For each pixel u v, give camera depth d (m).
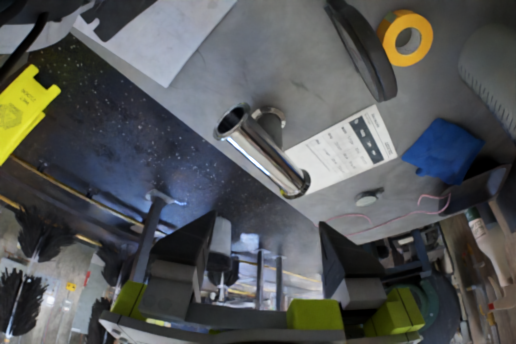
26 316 1.777
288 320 0.088
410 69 0.227
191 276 0.099
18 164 1.877
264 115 0.285
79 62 1.034
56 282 3.516
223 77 0.255
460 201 0.457
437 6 0.163
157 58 0.217
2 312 1.551
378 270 0.107
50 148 1.650
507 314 0.503
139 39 0.198
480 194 0.427
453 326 0.980
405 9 0.173
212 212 0.158
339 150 0.348
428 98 0.256
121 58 0.229
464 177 0.362
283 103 0.283
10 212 3.213
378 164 0.372
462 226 1.003
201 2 0.172
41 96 1.051
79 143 1.598
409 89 0.249
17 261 3.014
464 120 0.277
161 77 0.236
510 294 0.307
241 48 0.225
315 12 0.190
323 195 0.462
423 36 0.176
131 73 0.246
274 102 0.282
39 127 1.434
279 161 0.249
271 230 2.837
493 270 0.636
